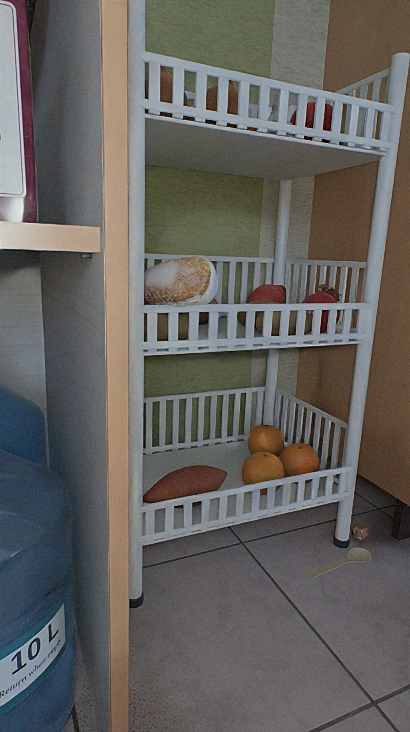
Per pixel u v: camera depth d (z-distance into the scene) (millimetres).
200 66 544
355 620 673
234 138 615
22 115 358
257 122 589
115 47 305
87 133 360
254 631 646
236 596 711
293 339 689
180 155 736
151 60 521
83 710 528
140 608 680
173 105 542
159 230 910
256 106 883
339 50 929
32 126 363
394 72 662
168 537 680
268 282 984
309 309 689
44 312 804
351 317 797
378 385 887
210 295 607
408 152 792
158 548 818
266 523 906
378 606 702
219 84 559
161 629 644
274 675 581
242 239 987
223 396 1005
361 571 779
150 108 533
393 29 806
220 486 840
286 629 652
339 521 834
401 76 660
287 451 855
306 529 892
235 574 759
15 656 402
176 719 522
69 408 570
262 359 1079
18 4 342
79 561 572
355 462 802
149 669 582
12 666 401
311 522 916
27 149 364
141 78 521
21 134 360
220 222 958
